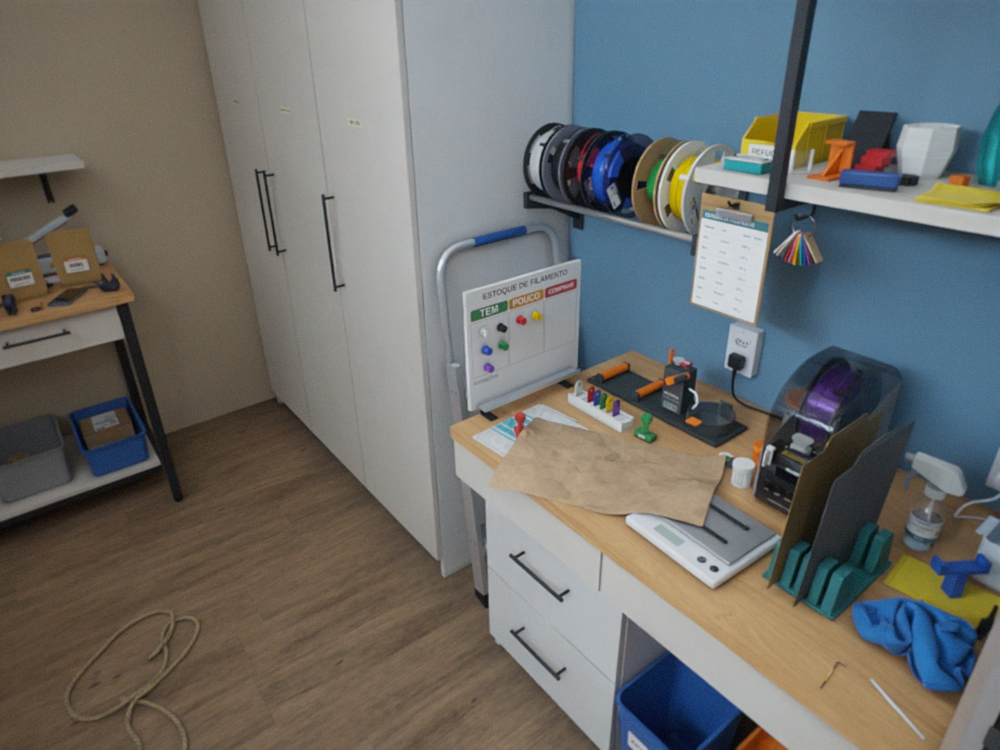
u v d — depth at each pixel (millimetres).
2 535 2473
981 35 1080
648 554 1192
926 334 1276
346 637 2007
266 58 2123
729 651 1053
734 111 1466
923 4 1130
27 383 2661
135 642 2012
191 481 2740
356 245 1974
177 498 2609
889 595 1087
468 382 1569
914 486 1336
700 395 1691
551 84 1782
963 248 1184
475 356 1549
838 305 1401
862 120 1208
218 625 2062
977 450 1261
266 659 1944
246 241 2883
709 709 1568
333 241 2106
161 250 2795
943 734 876
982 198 956
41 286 2209
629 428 1566
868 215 1299
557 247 1963
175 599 2163
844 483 969
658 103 1621
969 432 1264
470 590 2162
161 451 2505
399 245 1756
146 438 2767
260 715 1782
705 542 1174
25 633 2057
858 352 1395
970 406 1249
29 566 2321
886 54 1195
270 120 2248
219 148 2794
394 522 2475
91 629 2062
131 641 2016
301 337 2643
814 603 1063
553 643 1651
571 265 1637
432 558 2300
